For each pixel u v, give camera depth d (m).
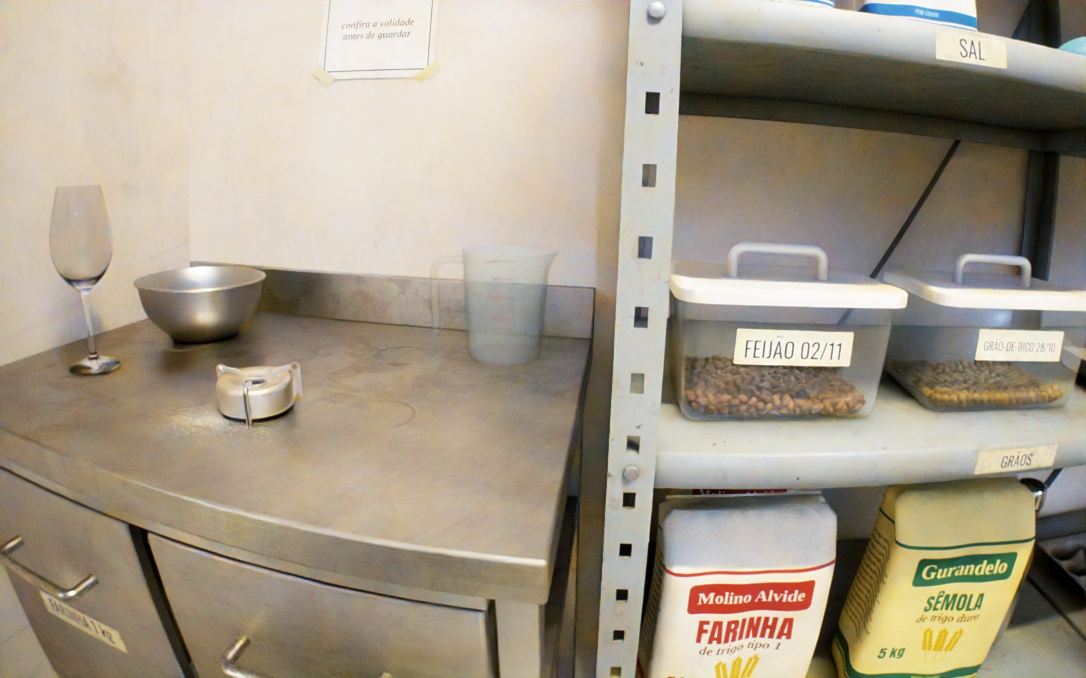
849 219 0.827
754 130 0.816
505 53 0.815
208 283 0.771
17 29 0.457
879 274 0.836
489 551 0.328
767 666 0.481
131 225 0.721
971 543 0.477
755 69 0.586
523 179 0.837
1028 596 0.649
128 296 0.718
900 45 0.360
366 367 0.649
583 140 0.827
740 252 0.498
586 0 0.801
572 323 0.839
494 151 0.833
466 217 0.846
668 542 0.483
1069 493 0.875
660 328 0.387
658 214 0.377
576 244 0.846
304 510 0.343
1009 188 0.810
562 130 0.826
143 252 0.751
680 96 0.782
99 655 0.383
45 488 0.357
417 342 0.769
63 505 0.354
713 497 0.525
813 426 0.451
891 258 0.832
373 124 0.834
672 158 0.372
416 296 0.842
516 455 0.464
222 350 0.647
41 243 0.543
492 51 0.815
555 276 0.853
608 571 0.413
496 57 0.816
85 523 0.355
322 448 0.437
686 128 0.820
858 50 0.362
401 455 0.443
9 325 0.486
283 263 0.866
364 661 0.354
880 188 0.820
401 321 0.848
